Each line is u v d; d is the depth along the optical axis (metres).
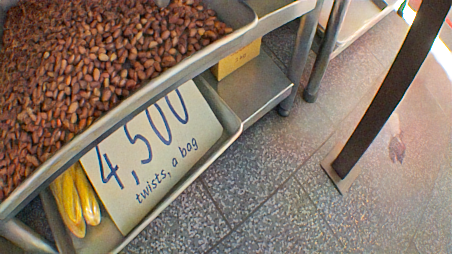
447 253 0.523
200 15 0.342
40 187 0.257
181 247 0.555
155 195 0.461
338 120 0.734
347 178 0.645
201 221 0.586
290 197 0.622
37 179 0.216
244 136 0.693
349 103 0.767
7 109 0.263
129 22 0.343
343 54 0.870
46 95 0.263
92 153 0.423
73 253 0.395
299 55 0.554
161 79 0.257
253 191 0.626
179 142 0.494
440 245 0.541
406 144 0.710
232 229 0.582
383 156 0.685
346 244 0.567
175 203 0.602
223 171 0.646
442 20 0.247
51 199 0.433
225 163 0.656
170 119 0.493
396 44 0.953
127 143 0.453
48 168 0.207
